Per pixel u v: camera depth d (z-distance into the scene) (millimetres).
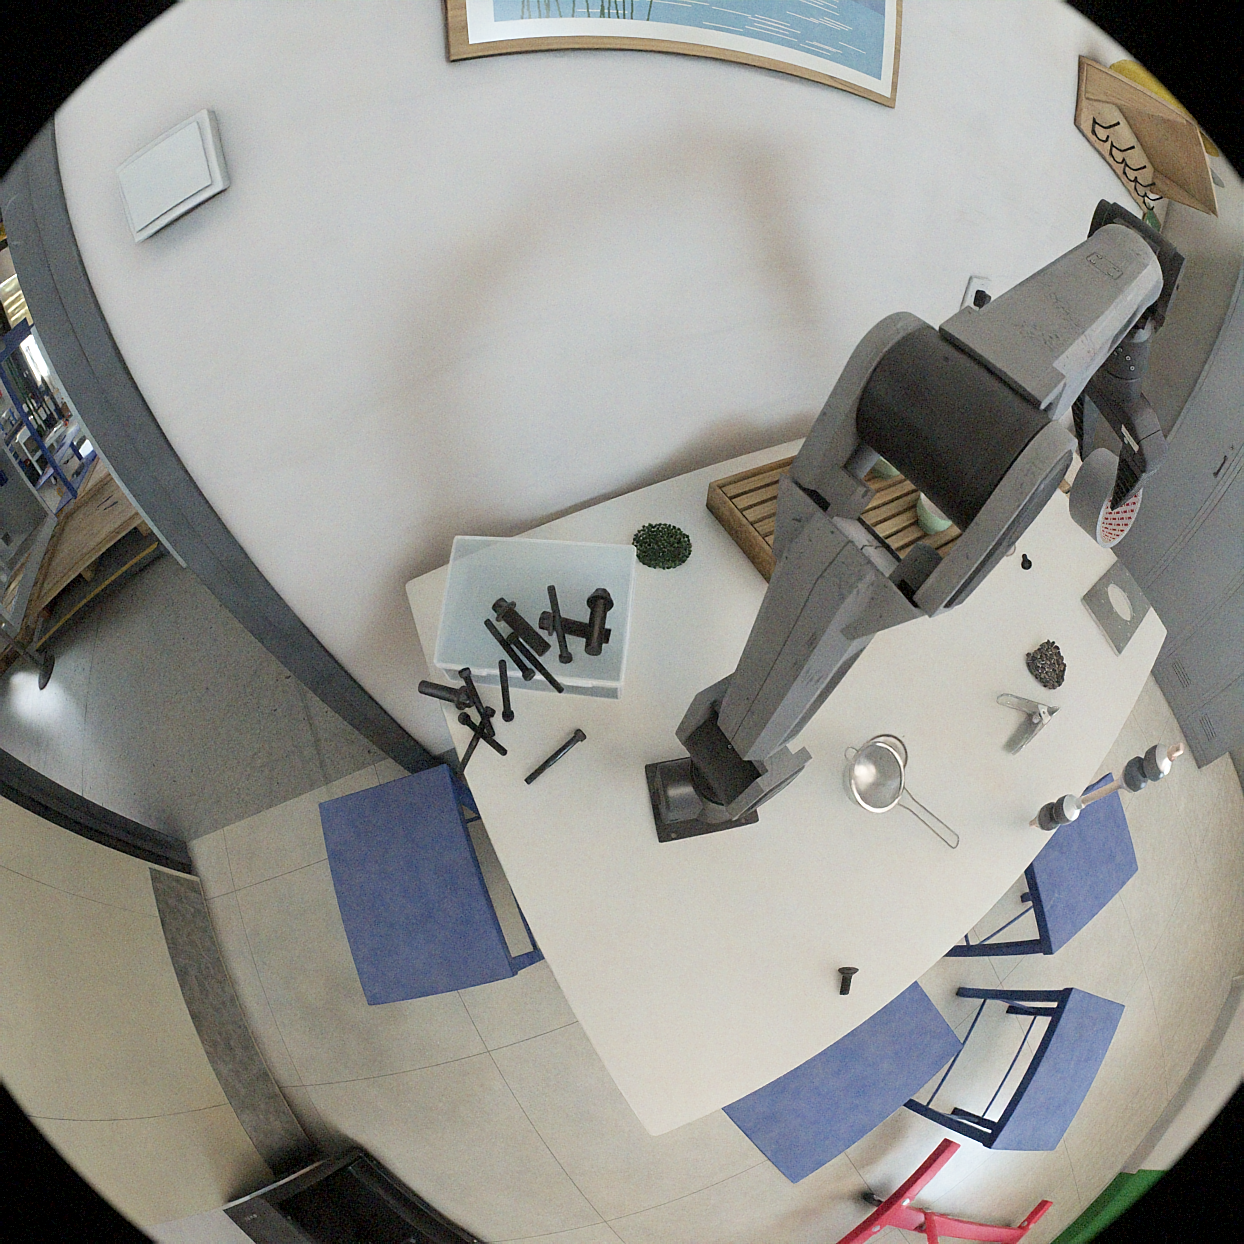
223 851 1064
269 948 935
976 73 217
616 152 321
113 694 1317
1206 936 604
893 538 602
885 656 557
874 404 154
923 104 292
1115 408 239
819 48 221
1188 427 780
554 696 542
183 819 1098
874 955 384
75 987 308
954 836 439
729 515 631
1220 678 878
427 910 658
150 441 300
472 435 531
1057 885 602
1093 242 113
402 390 443
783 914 416
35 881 356
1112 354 197
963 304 656
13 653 1408
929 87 263
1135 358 180
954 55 197
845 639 186
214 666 1390
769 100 294
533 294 424
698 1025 363
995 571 626
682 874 443
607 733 519
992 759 480
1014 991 648
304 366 363
